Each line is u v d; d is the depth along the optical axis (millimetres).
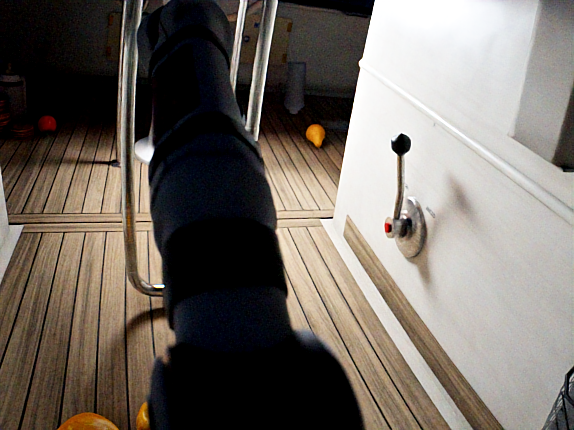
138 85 1975
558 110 565
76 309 787
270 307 165
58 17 1760
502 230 762
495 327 773
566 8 540
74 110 1564
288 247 1206
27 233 916
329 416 142
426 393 887
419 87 975
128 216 776
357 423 148
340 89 2658
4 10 1633
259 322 158
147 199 1205
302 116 2133
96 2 1825
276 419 133
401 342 1010
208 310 152
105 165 1290
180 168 175
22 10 1669
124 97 697
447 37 893
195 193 172
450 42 885
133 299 868
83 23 1830
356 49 2604
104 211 1092
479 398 802
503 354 755
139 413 615
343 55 2581
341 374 157
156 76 260
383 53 1113
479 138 812
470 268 830
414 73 992
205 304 153
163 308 878
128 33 661
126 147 729
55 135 1356
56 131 1382
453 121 875
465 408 831
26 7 1673
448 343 884
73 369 671
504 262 757
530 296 708
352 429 143
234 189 180
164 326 836
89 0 1805
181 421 119
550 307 674
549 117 578
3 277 782
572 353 637
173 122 216
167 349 143
